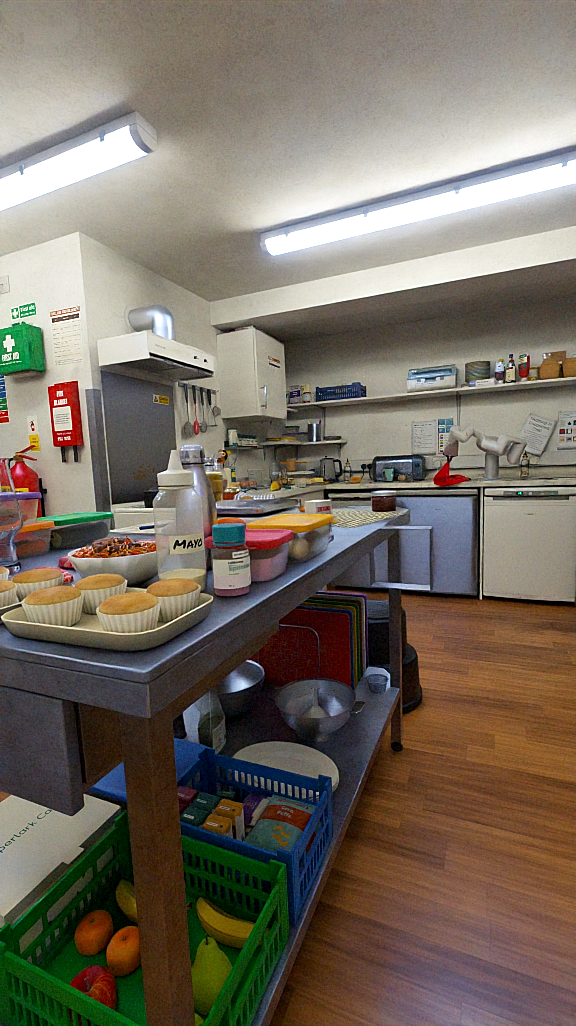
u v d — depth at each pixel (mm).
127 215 2156
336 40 1306
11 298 2515
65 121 1566
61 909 836
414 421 4089
